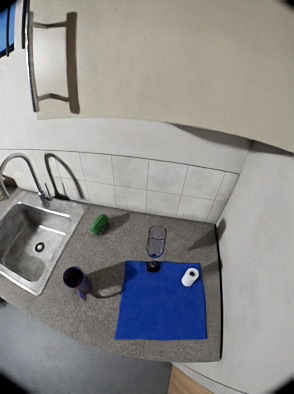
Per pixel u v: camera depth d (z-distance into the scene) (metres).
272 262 0.290
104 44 0.153
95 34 0.143
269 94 0.158
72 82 0.193
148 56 0.162
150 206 0.756
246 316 0.308
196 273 0.488
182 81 0.178
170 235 0.699
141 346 0.350
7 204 0.749
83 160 0.648
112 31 0.140
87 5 0.109
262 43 0.115
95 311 0.426
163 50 0.154
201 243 0.670
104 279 0.523
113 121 0.527
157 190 0.687
